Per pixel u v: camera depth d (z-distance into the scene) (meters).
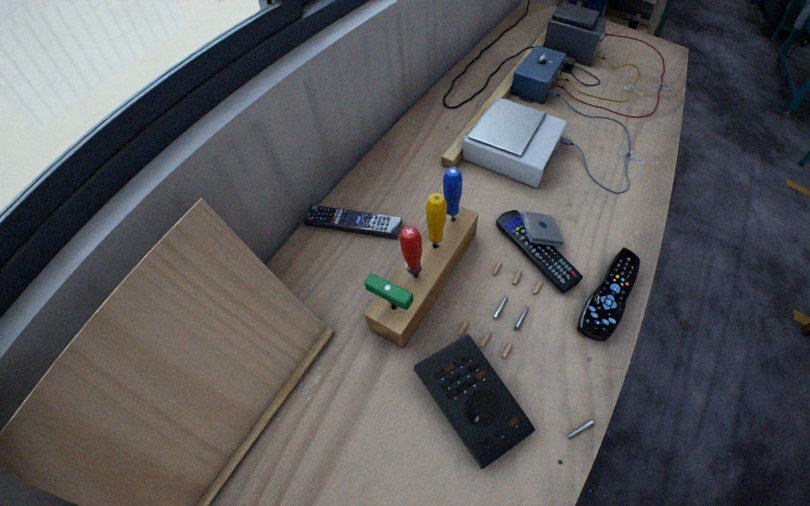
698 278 1.544
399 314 0.616
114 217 0.465
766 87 2.414
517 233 0.748
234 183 0.626
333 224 0.788
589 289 0.693
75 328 0.447
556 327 0.657
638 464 1.164
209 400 0.523
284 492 0.532
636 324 0.647
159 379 0.467
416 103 1.027
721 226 1.692
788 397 1.200
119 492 0.423
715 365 1.322
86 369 0.395
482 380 0.581
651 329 1.438
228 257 0.530
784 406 1.184
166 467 0.475
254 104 0.586
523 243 0.738
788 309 1.410
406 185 0.859
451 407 0.556
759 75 2.515
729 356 1.334
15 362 0.374
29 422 0.342
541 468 0.532
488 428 0.543
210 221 0.504
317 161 0.805
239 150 0.604
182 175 0.524
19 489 0.411
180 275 0.481
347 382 0.628
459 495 0.521
